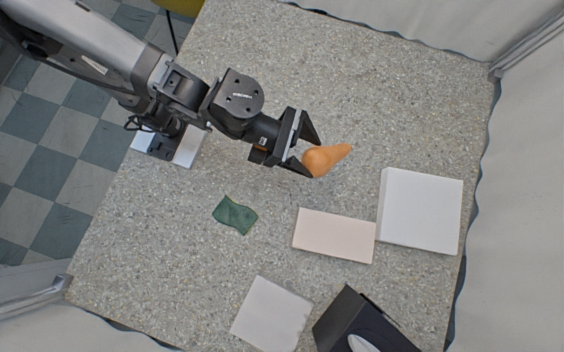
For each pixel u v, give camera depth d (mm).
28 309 505
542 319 408
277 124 392
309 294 592
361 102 699
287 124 392
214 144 671
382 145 672
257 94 319
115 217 629
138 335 561
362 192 644
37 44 330
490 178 620
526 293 448
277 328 556
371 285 596
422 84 711
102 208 634
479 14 617
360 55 731
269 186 647
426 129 682
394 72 719
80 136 1544
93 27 289
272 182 650
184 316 581
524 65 642
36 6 262
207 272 602
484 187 620
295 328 557
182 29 1711
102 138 1541
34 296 514
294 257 610
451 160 663
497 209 579
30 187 1475
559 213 440
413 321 580
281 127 387
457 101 700
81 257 609
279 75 716
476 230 600
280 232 622
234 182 649
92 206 1452
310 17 759
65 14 275
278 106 696
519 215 515
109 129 1554
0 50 1550
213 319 580
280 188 646
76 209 1448
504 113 640
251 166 659
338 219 583
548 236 434
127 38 307
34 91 1609
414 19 681
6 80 1625
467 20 636
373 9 701
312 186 648
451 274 602
